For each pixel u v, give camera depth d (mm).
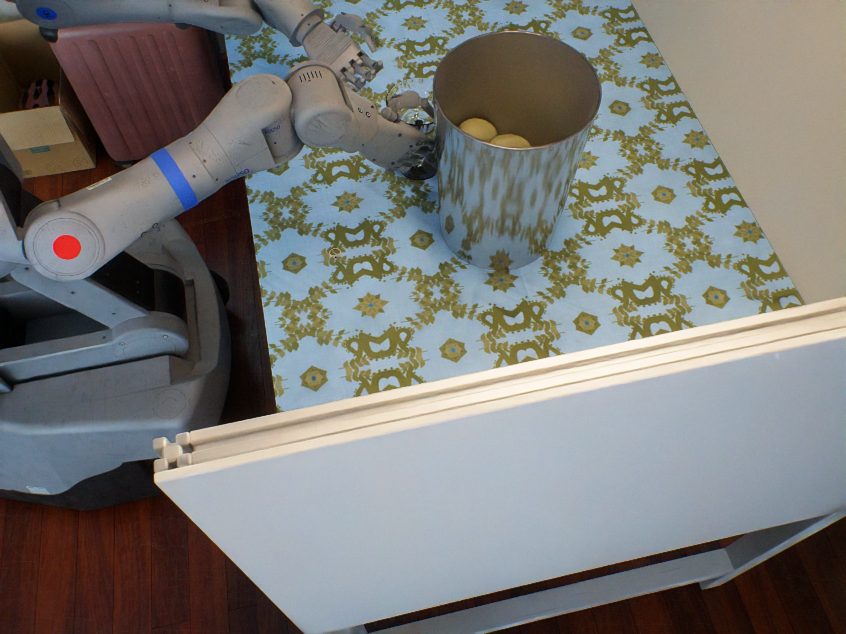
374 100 1405
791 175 1142
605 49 1474
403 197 1284
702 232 1242
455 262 1214
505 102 1160
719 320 1155
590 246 1229
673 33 1402
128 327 1467
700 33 1313
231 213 2204
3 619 1632
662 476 628
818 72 1043
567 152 974
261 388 1911
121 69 1946
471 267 1209
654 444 541
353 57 1261
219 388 1603
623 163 1321
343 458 426
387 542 612
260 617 1629
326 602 765
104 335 1483
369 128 1016
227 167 951
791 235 1169
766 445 615
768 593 1651
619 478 602
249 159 964
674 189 1290
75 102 2181
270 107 934
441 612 1632
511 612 1423
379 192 1290
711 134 1339
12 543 1715
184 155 925
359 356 1126
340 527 544
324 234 1244
